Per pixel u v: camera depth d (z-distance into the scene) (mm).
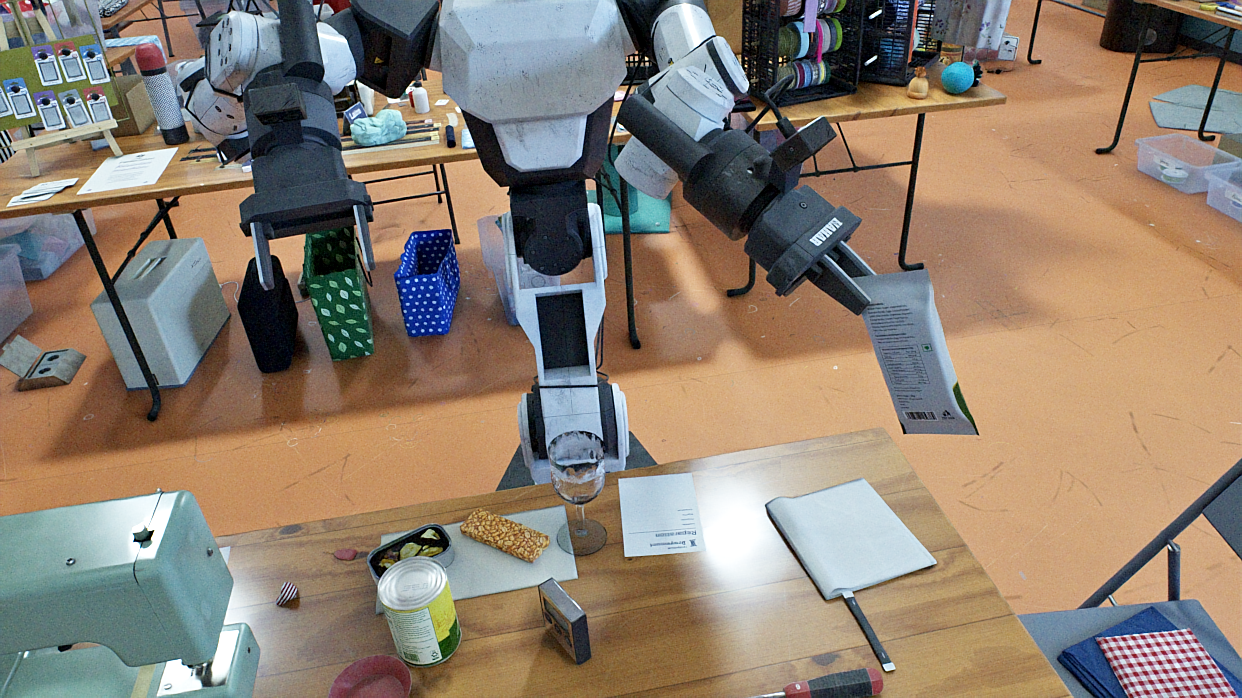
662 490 1167
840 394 2563
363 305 2781
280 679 940
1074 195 3673
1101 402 2460
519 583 1039
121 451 2511
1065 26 6159
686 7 1172
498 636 976
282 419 2605
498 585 1038
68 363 2889
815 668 918
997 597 983
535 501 1163
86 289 3421
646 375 2701
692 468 1202
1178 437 2311
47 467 2464
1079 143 4186
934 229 3461
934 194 3752
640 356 2793
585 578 1043
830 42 2543
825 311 2969
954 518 2108
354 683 927
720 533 1094
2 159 2828
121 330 2653
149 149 2532
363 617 1009
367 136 2415
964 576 1012
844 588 1003
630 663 937
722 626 972
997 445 2328
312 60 803
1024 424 2397
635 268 3311
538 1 1182
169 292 2726
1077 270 3119
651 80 1064
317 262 3048
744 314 2980
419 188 4128
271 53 821
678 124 806
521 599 1020
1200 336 2716
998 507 2131
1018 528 2067
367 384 2741
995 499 2155
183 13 8487
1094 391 2505
